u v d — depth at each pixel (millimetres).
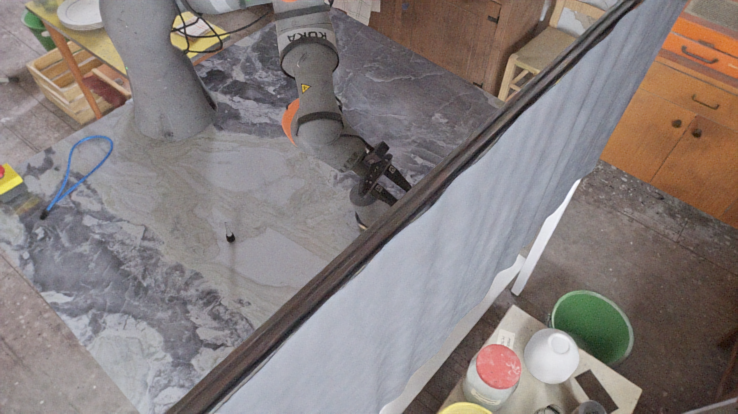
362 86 1702
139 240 1321
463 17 2539
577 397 1564
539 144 808
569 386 1582
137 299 1223
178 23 2161
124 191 1413
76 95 2651
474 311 1930
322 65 1180
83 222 1348
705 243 2429
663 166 2345
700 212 2538
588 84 833
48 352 2023
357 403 827
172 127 1504
